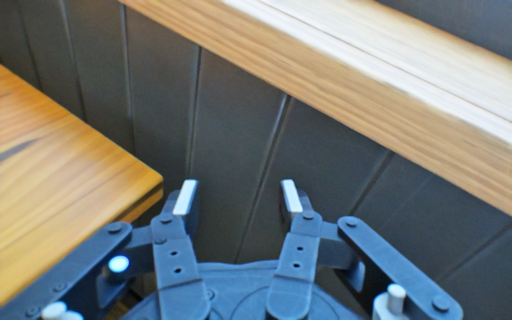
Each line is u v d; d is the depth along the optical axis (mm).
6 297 204
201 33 248
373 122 213
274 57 226
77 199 262
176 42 308
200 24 244
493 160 187
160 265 101
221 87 308
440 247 274
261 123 306
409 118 200
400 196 269
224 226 431
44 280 99
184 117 359
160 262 102
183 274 98
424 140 202
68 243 236
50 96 495
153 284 690
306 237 120
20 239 229
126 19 330
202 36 249
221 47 245
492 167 190
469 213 245
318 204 322
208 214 436
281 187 176
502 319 279
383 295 111
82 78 423
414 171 251
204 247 489
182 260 104
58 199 258
